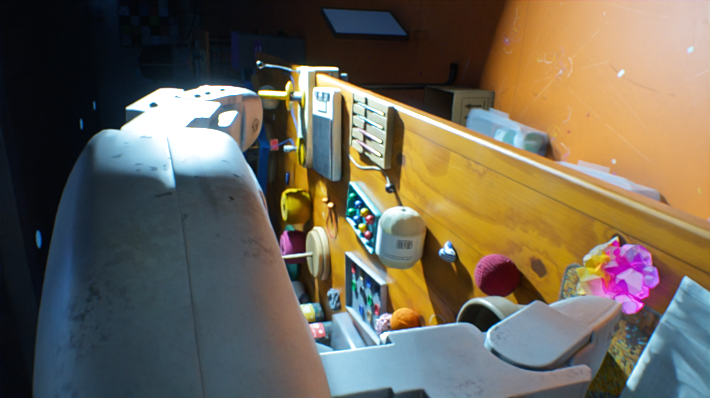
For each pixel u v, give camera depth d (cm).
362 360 9.0
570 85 144.6
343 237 113.8
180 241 7.2
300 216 136.5
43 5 782.1
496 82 177.1
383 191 90.1
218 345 6.3
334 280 123.1
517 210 55.3
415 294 81.1
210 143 10.1
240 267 7.3
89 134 1154.2
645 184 123.8
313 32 383.1
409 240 72.3
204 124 13.1
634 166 126.5
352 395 8.2
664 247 38.6
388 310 92.3
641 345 41.1
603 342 11.6
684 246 37.0
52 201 747.8
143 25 1291.5
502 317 42.7
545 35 152.3
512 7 165.5
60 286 6.7
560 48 147.0
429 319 77.2
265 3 545.1
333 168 108.9
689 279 36.5
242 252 7.5
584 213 46.1
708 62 106.4
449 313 71.2
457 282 68.5
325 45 357.8
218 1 967.3
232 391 5.9
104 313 6.2
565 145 148.5
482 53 183.4
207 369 6.1
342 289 117.6
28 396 551.6
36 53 718.1
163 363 6.0
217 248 7.4
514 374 9.1
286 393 6.2
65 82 917.5
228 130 13.4
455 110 174.9
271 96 127.5
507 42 169.6
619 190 43.6
